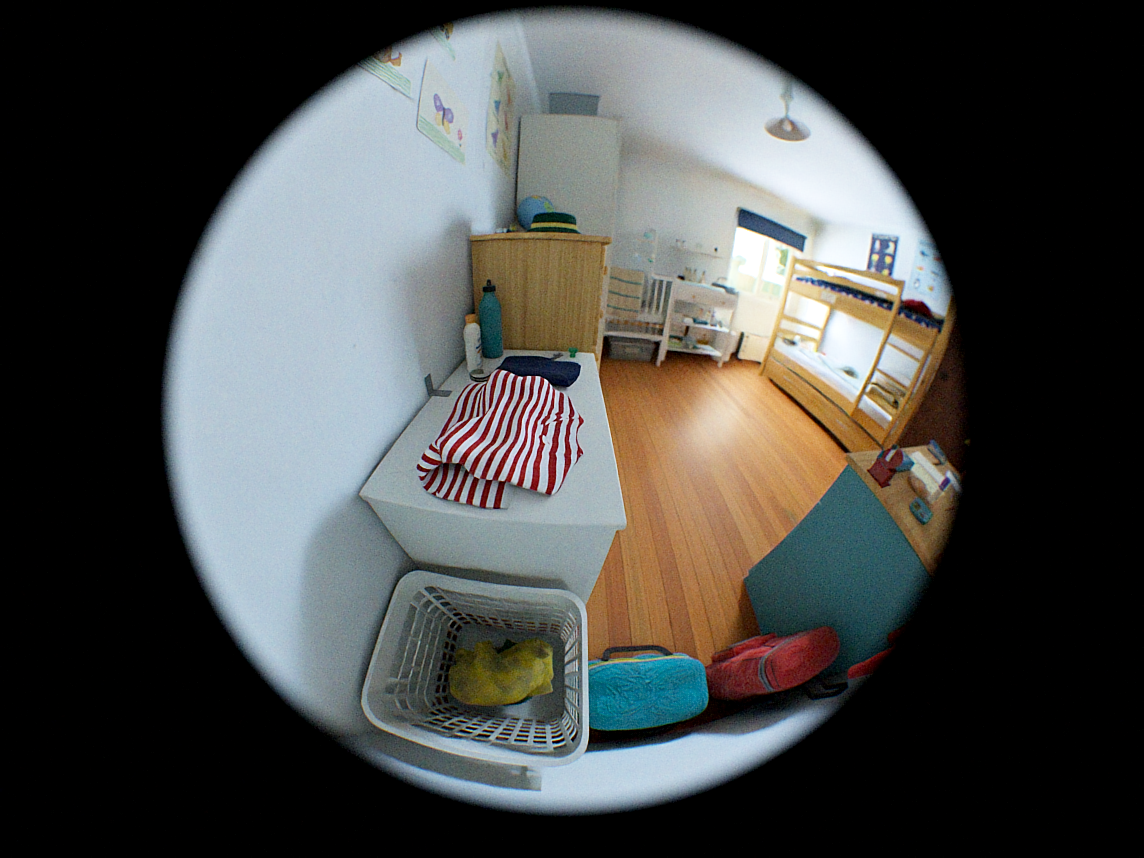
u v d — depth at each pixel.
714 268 2.752
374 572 0.354
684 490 1.285
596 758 0.247
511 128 0.827
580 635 0.386
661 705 0.366
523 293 0.809
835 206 1.428
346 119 0.144
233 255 0.096
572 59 0.652
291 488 0.209
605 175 1.083
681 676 0.426
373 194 0.274
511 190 1.085
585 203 1.182
